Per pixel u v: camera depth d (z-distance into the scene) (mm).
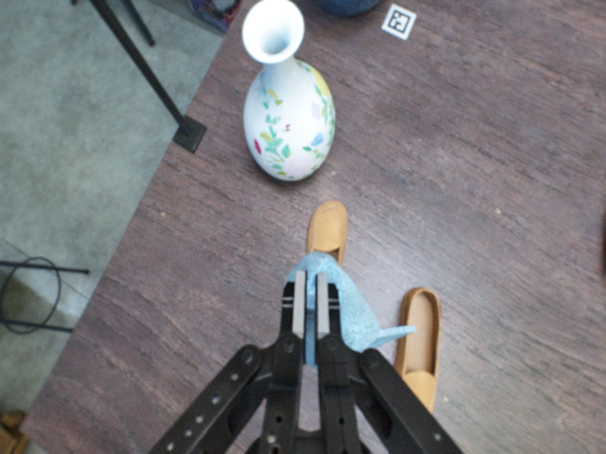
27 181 1770
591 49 692
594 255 602
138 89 1850
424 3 747
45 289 1630
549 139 656
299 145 535
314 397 582
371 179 664
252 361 133
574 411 550
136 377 611
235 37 764
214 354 611
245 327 617
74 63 1920
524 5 727
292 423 111
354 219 648
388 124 688
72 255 1659
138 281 652
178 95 1823
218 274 643
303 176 600
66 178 1758
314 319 164
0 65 1950
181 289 642
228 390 124
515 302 593
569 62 689
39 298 1622
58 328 1486
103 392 610
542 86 682
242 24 770
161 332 626
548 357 570
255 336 613
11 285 1647
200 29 1911
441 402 566
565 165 642
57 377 622
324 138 559
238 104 724
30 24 2003
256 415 583
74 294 1614
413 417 118
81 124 1826
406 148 673
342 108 703
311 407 579
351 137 687
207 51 1874
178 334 623
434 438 113
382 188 658
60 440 597
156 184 695
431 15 739
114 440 590
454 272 612
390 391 125
